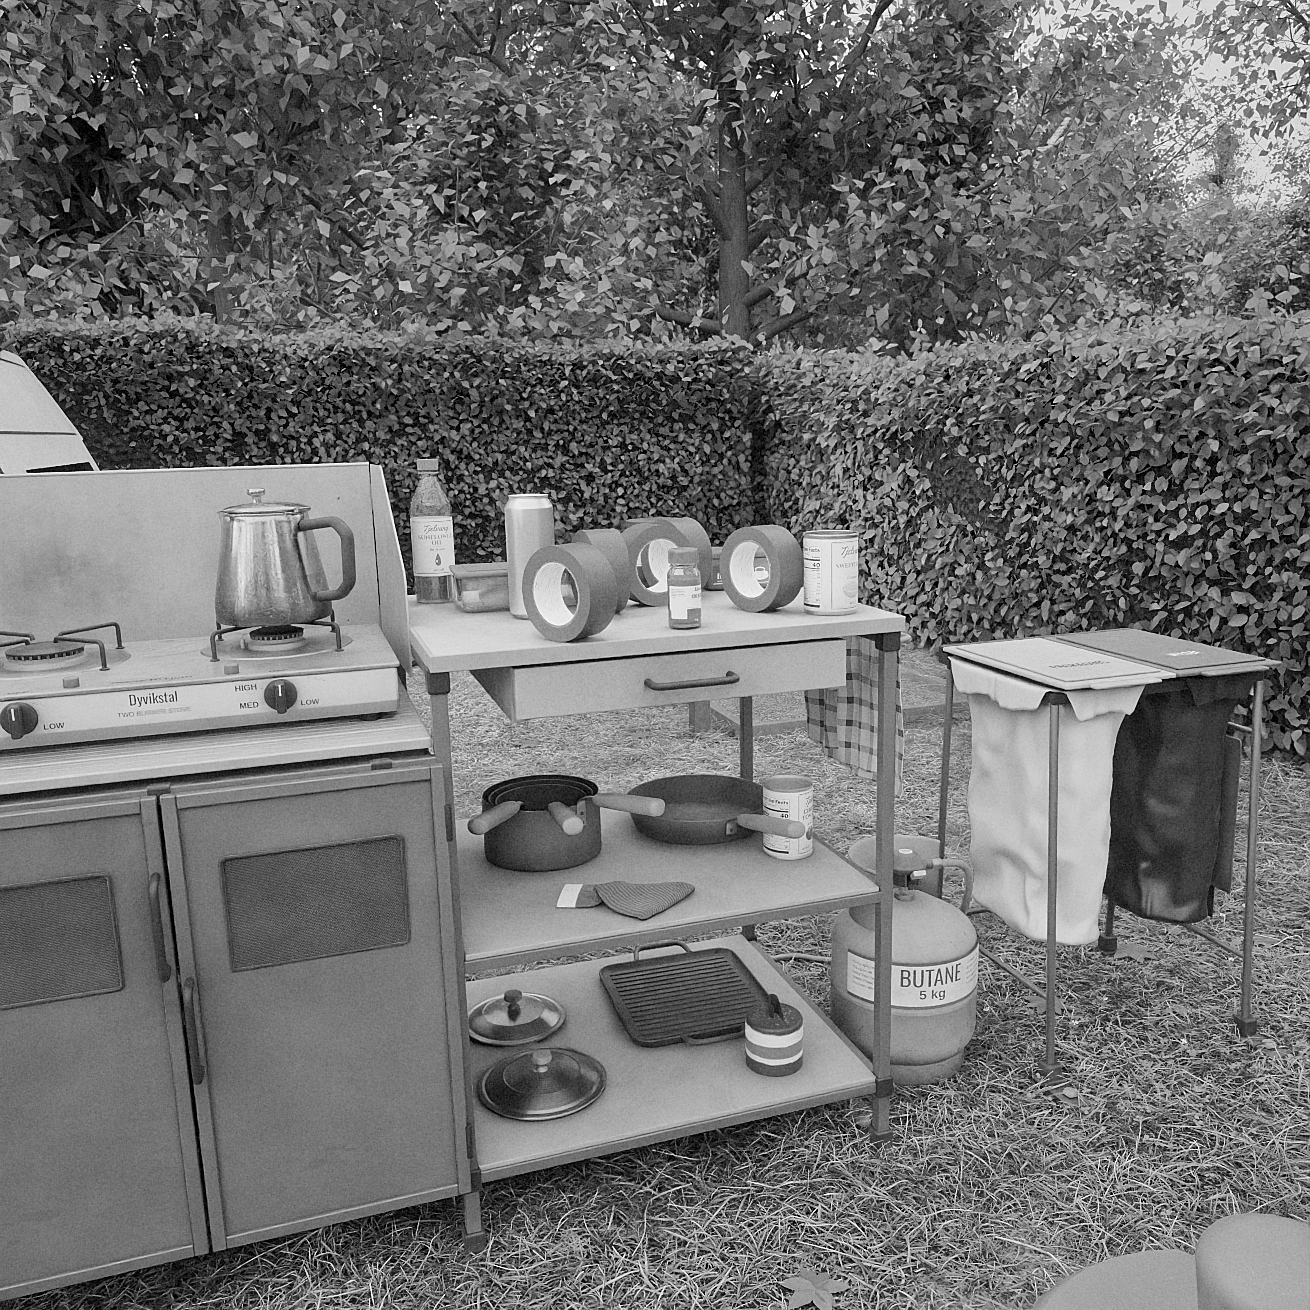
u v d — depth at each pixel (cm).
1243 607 337.3
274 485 171.8
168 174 1059.2
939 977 178.9
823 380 574.7
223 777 129.5
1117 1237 147.3
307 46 881.9
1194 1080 181.0
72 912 124.3
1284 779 325.6
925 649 501.4
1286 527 317.9
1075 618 404.4
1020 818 189.1
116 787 131.9
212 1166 134.0
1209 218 2602.5
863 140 920.7
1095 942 231.7
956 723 400.9
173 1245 134.7
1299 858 272.6
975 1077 183.5
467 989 194.3
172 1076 131.1
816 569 152.6
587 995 191.3
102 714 131.1
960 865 189.0
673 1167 164.3
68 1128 128.3
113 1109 129.5
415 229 839.6
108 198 1585.9
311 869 131.9
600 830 175.0
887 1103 166.3
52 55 989.4
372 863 134.1
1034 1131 168.0
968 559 466.6
